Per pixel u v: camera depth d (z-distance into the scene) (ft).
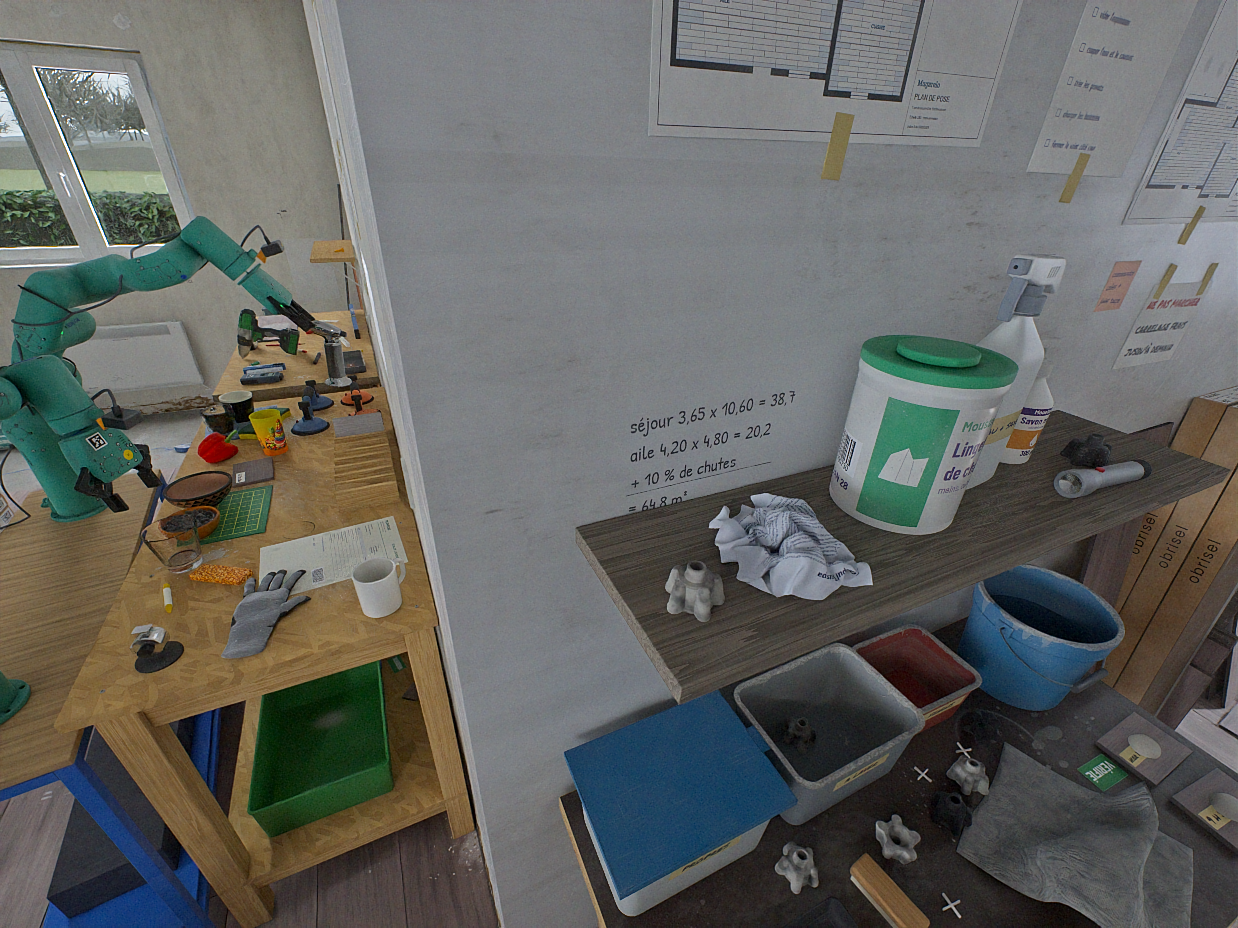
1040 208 2.276
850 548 1.917
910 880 2.425
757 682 2.836
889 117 1.754
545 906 3.301
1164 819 2.687
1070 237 2.453
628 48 1.349
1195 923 2.312
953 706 3.037
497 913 4.258
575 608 2.200
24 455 4.512
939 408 1.748
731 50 1.450
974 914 2.319
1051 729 3.109
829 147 1.710
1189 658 4.720
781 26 1.477
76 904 3.902
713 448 2.113
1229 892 2.417
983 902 2.359
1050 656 2.936
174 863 4.186
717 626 1.573
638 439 1.934
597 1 1.276
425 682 3.868
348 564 4.004
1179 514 4.123
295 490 4.871
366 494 4.605
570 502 1.936
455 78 1.229
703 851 2.112
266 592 3.628
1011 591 3.521
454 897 4.516
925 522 1.963
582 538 1.929
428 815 4.641
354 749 4.926
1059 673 3.003
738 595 1.690
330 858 4.365
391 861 4.735
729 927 2.256
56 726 2.827
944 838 2.582
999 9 1.742
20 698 3.215
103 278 4.023
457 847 4.846
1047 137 2.096
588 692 2.495
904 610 1.732
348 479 4.797
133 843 3.367
